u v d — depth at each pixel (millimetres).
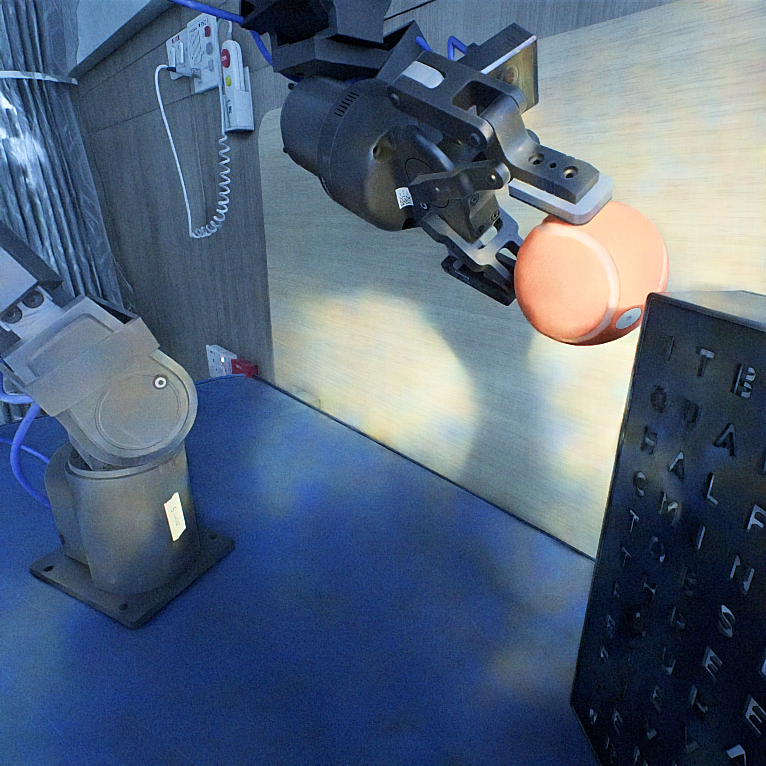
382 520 369
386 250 533
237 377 687
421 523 365
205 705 239
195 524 323
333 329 644
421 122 226
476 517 371
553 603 293
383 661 258
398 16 603
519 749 217
